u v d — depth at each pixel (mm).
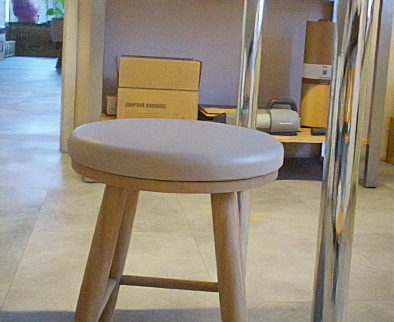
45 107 4311
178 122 910
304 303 1316
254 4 1063
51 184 2191
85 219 1809
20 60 10125
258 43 1074
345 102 626
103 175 725
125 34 2775
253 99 1084
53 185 2178
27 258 1476
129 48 2786
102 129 815
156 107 2359
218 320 1212
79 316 761
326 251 647
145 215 1885
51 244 1582
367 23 619
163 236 1698
